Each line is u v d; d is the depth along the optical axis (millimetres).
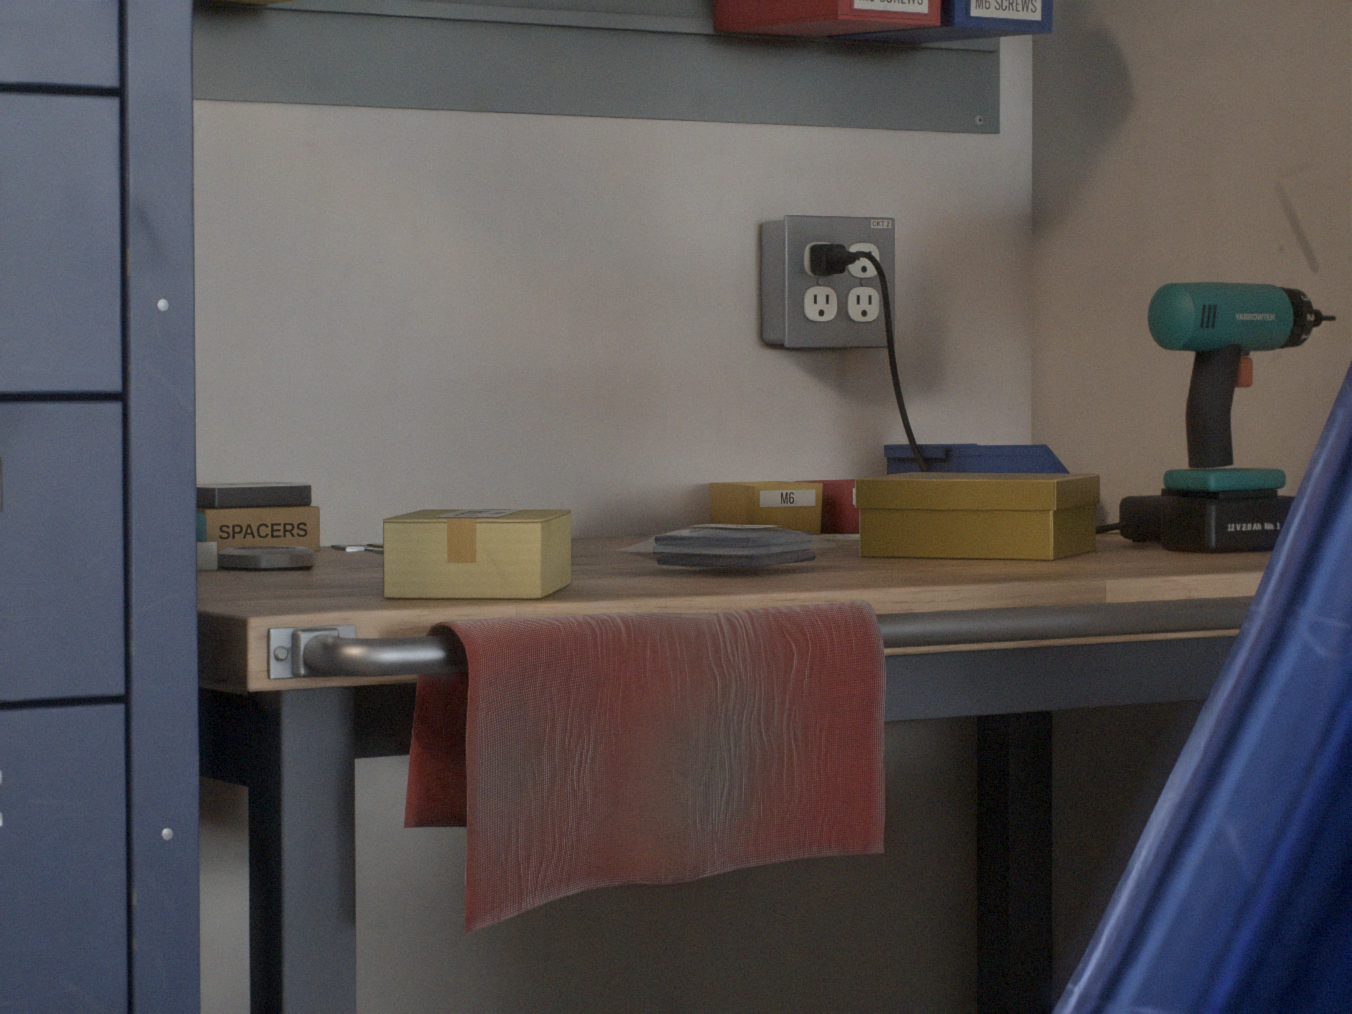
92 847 1922
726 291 3014
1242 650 152
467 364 2879
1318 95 2861
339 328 2814
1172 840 149
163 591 1938
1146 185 3051
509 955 2919
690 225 2992
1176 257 3019
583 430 2941
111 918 1930
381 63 2822
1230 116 2955
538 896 2006
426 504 2863
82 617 1915
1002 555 2563
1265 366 2924
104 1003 1929
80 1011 1922
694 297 2997
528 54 2896
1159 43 3032
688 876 2042
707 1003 3028
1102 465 3113
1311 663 147
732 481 3024
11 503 1890
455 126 2865
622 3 2943
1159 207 3037
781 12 2891
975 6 2892
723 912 3034
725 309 3014
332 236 2808
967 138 3149
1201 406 2655
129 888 1938
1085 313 3128
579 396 2938
